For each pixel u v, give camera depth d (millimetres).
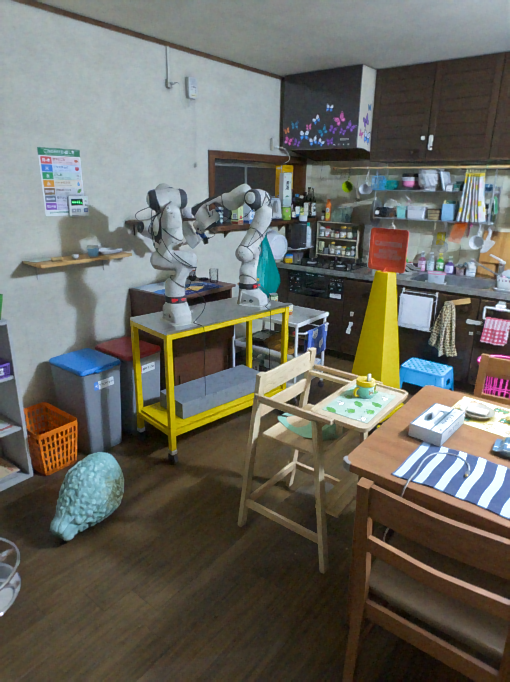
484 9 2461
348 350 4292
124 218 3119
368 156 4222
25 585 1924
